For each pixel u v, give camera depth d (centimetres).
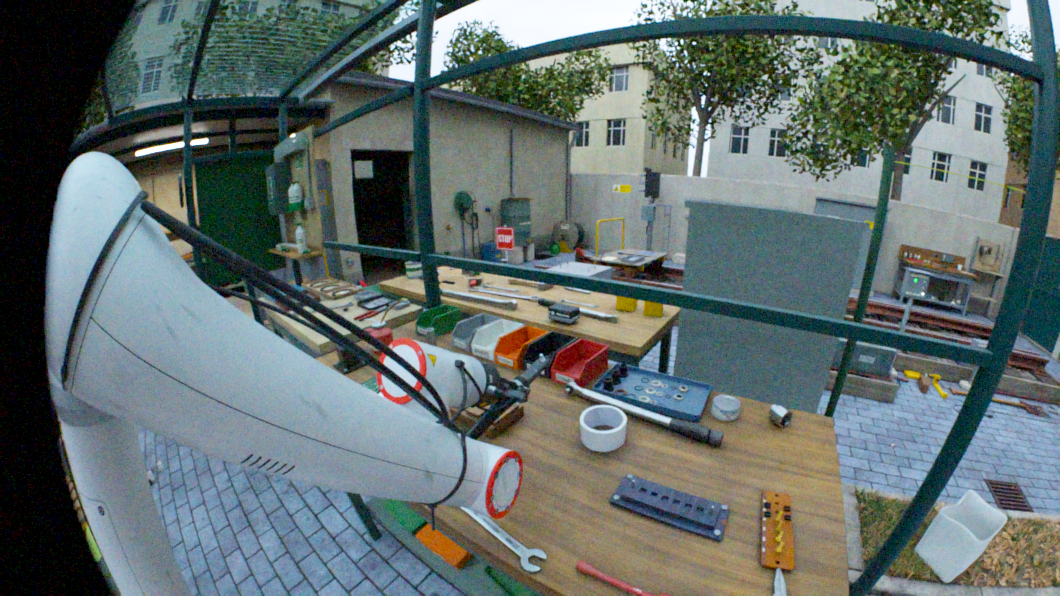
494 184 603.7
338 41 125.0
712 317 129.5
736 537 52.4
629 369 105.3
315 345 103.2
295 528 106.6
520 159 649.7
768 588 43.1
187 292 7.9
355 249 159.6
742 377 131.9
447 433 28.4
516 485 37.9
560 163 771.5
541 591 44.3
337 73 168.0
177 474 96.7
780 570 45.0
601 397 87.4
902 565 107.3
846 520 138.1
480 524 51.1
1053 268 347.1
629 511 57.4
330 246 174.1
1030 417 206.3
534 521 53.5
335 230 362.5
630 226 787.6
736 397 95.0
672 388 97.2
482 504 31.8
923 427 209.7
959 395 250.4
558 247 754.6
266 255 199.7
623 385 97.7
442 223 518.3
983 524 105.2
